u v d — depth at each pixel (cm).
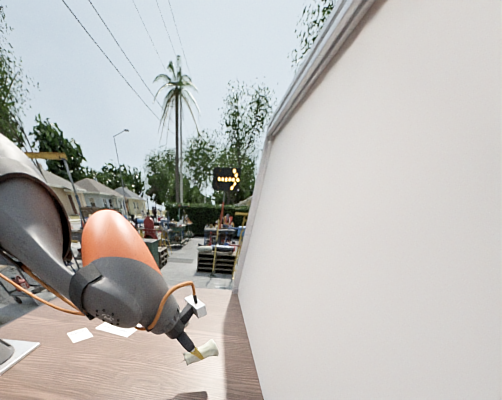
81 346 69.7
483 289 13.0
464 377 13.4
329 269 30.1
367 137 25.1
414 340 16.9
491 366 12.3
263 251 70.6
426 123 17.9
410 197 18.6
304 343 35.1
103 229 22.6
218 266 513.3
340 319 26.4
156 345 72.2
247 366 64.6
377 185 22.7
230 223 810.1
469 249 13.9
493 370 12.2
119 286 24.3
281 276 50.1
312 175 39.1
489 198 13.2
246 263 102.5
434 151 16.9
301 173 44.6
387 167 21.6
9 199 19.1
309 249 37.0
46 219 22.3
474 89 14.6
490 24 14.1
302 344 35.8
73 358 64.0
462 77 15.5
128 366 62.0
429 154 17.3
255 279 78.3
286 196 52.8
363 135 25.9
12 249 22.2
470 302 13.6
